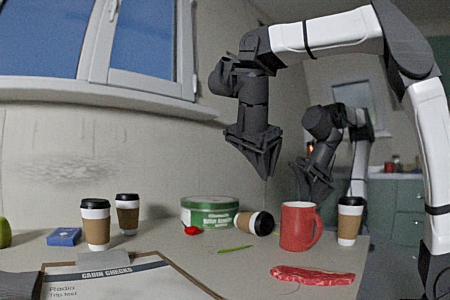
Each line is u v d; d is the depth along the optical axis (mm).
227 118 897
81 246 380
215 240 451
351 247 296
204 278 275
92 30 524
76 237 404
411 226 582
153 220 653
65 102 504
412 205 593
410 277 177
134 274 275
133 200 478
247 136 338
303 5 1010
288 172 1274
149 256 348
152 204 679
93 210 350
